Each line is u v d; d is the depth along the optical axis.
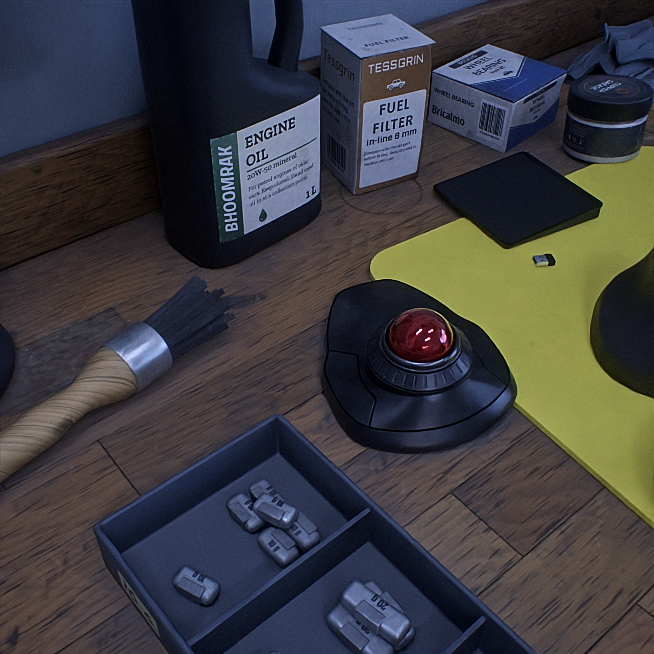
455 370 0.393
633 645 0.320
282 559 0.336
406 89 0.535
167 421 0.408
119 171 0.514
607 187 0.577
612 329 0.434
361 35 0.529
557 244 0.522
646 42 0.699
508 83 0.614
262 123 0.459
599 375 0.431
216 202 0.469
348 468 0.386
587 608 0.332
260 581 0.336
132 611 0.329
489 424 0.399
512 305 0.474
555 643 0.321
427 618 0.325
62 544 0.353
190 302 0.437
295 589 0.326
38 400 0.418
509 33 0.702
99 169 0.504
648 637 0.323
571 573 0.345
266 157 0.475
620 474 0.380
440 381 0.390
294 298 0.484
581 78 0.612
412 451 0.390
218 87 0.424
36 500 0.370
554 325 0.461
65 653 0.315
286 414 0.412
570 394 0.420
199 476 0.354
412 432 0.389
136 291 0.487
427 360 0.389
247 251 0.507
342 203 0.565
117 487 0.376
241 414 0.412
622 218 0.547
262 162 0.475
